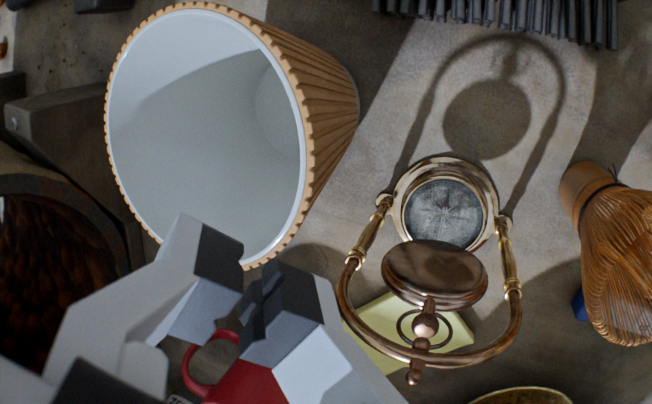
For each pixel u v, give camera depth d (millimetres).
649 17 121
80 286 324
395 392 59
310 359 65
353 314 121
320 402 62
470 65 175
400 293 137
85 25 260
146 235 321
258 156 216
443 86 184
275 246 122
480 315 226
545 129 171
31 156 376
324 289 76
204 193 174
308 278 75
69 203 222
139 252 325
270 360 69
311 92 107
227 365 353
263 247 127
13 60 332
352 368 59
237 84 200
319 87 120
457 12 144
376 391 56
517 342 223
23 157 225
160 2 225
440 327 227
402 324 236
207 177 182
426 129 197
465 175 192
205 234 64
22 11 295
